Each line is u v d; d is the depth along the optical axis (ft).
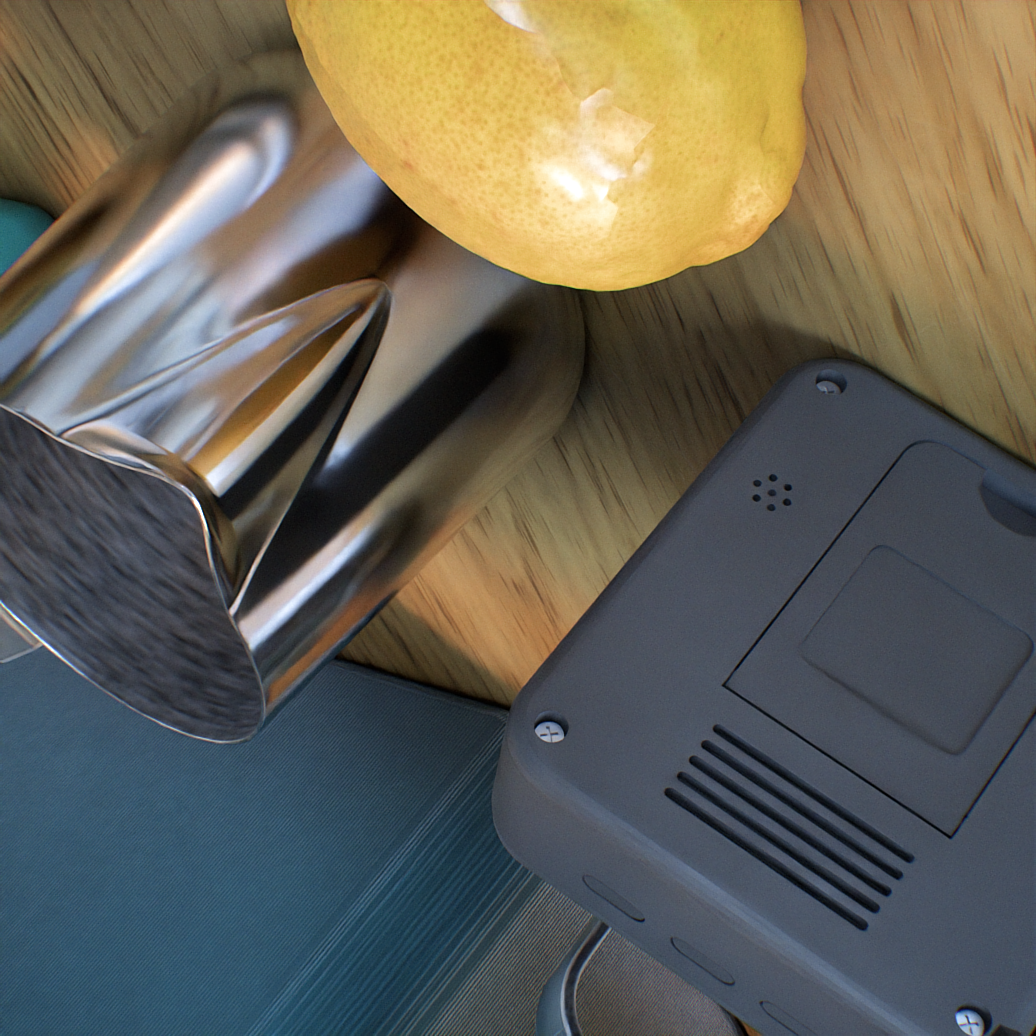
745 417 1.137
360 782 1.542
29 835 1.641
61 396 0.997
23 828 1.650
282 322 1.022
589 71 0.789
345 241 1.047
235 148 1.070
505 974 1.479
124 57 1.257
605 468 1.255
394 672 1.636
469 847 1.475
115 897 1.551
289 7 0.855
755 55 0.816
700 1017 1.648
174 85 1.245
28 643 1.213
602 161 0.805
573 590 1.379
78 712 1.733
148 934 1.509
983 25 0.857
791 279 1.036
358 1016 1.412
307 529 1.029
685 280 1.086
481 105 0.800
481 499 1.139
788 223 1.009
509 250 0.853
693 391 1.148
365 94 0.827
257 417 0.993
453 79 0.801
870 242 0.984
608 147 0.802
